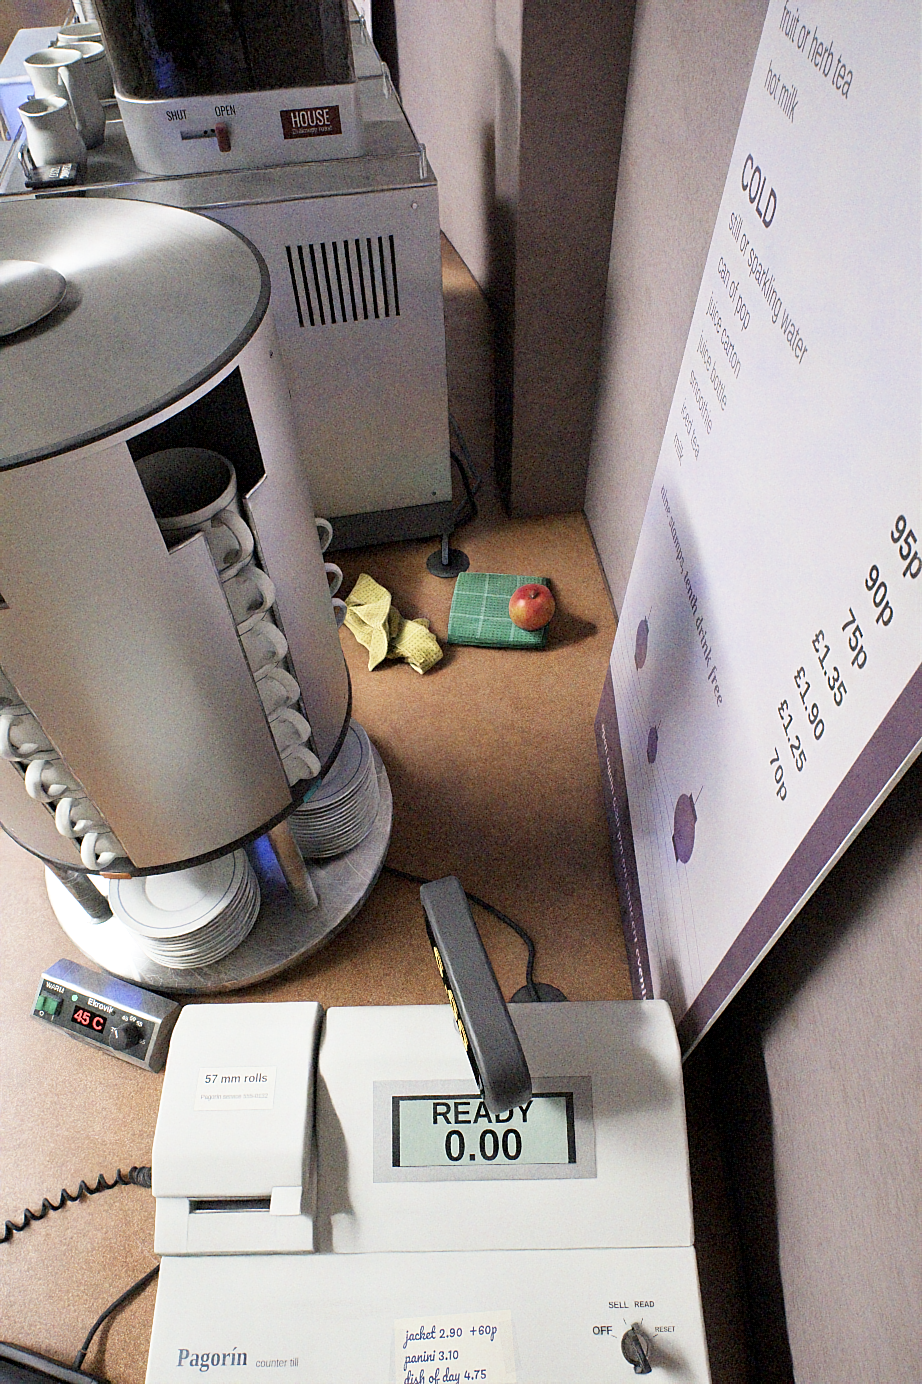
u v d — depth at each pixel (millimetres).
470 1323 613
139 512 502
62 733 599
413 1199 639
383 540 1386
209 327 525
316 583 714
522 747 1150
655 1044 663
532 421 1323
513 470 1390
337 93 994
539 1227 634
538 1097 651
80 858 742
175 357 503
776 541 544
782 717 533
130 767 643
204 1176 623
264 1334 613
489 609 1299
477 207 1895
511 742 1156
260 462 576
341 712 836
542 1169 640
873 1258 509
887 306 411
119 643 555
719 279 657
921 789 456
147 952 891
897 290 402
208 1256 637
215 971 913
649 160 946
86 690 572
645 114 943
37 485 457
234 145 1014
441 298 1102
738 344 614
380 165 1029
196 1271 633
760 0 642
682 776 748
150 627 559
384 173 1012
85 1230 804
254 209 980
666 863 798
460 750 1150
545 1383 596
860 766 435
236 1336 613
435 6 1842
